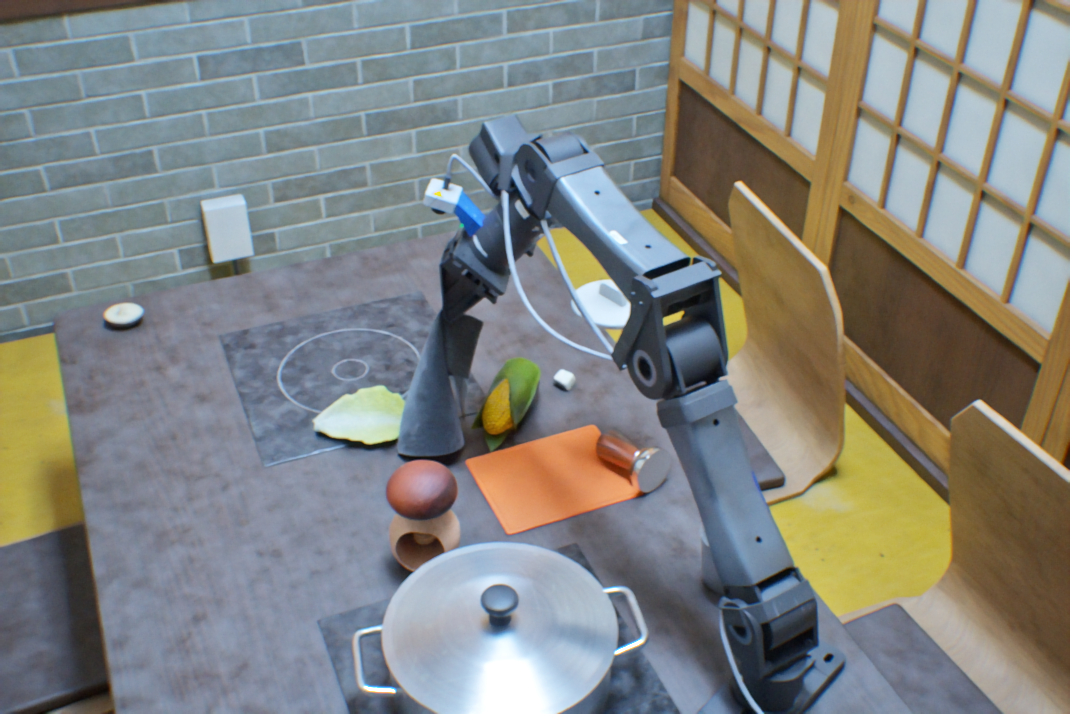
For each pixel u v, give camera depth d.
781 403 2.066
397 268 1.874
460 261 1.316
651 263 1.118
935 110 1.776
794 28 2.066
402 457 1.512
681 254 1.131
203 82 2.172
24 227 2.193
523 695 1.103
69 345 1.705
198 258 2.366
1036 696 1.588
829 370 1.838
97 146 2.162
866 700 1.214
